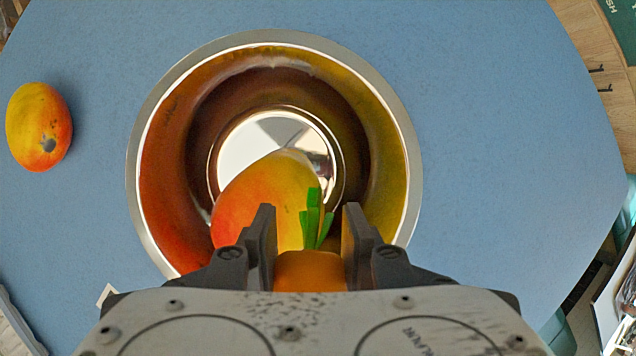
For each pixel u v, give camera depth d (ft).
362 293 0.202
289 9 1.117
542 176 1.328
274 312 0.174
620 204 1.459
